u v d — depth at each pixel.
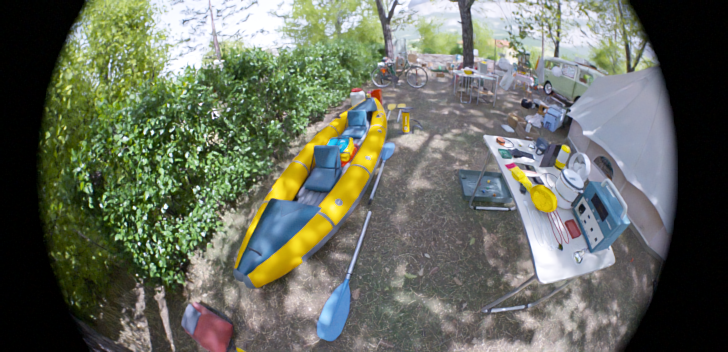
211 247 1.380
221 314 0.831
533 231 0.445
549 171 0.646
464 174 1.717
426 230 1.327
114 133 0.463
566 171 0.441
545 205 0.471
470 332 0.650
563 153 0.577
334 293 1.014
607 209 0.196
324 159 1.883
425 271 1.060
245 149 1.730
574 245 0.314
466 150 2.106
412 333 0.749
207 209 1.490
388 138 2.605
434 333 0.716
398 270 1.109
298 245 1.066
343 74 4.192
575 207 0.398
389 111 3.445
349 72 4.571
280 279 1.132
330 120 3.533
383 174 1.955
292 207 1.339
